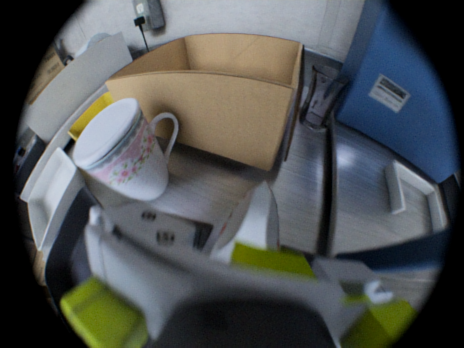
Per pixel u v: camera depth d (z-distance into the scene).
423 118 0.103
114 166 0.092
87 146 0.081
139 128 0.104
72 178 0.147
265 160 0.160
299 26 0.223
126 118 0.094
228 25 0.276
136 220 0.054
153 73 0.121
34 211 0.119
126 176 0.108
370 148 0.189
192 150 0.218
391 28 0.059
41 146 0.160
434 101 0.072
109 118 0.098
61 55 0.408
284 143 0.223
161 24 0.282
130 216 0.055
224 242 0.110
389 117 0.148
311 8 0.175
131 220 0.051
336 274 0.051
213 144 0.173
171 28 0.307
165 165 0.167
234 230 0.114
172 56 0.257
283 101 0.100
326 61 0.248
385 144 0.187
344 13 0.148
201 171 0.199
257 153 0.156
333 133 0.205
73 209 0.126
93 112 0.285
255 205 0.156
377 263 0.060
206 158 0.210
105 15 0.237
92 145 0.081
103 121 0.097
